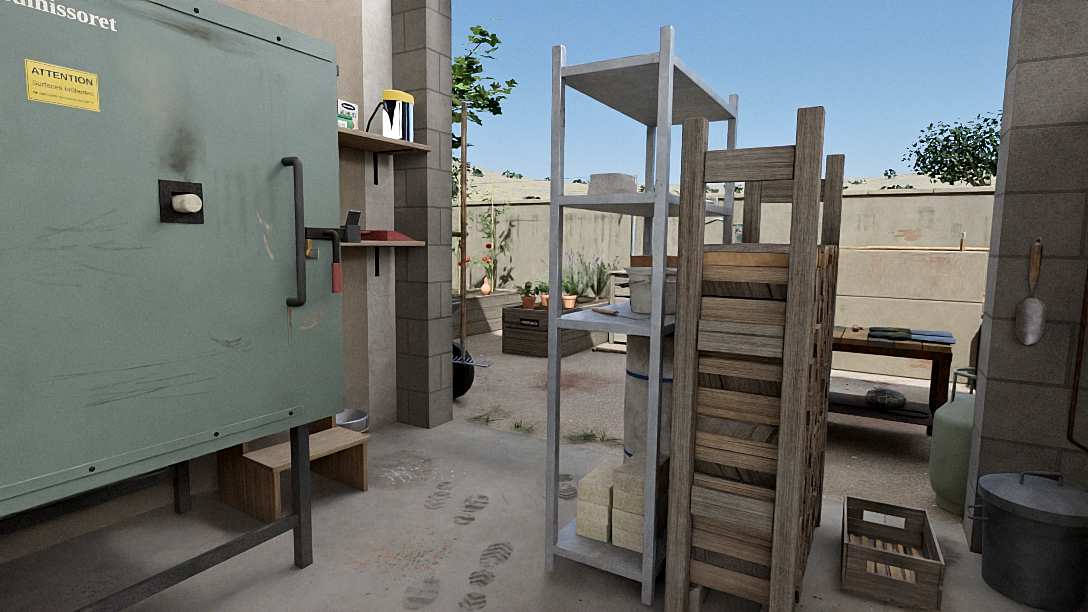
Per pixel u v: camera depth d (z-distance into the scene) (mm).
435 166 3066
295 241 1526
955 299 4386
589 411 3556
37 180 1055
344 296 2902
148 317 1230
